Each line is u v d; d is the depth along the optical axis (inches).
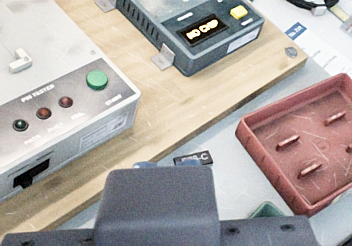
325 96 28.10
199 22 26.09
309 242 7.83
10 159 18.86
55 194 20.49
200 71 25.89
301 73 28.72
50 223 19.87
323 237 23.52
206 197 7.00
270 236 7.95
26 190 20.27
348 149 26.24
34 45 21.85
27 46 21.73
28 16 22.59
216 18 26.54
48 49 21.94
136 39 25.90
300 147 25.78
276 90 27.54
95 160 21.75
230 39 26.09
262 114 25.55
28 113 20.05
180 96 24.73
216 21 26.43
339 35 39.26
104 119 21.07
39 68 21.31
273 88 27.56
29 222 19.64
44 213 19.97
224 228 8.11
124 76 22.24
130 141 22.68
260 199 23.71
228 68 26.50
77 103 20.88
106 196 6.98
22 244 7.59
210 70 26.11
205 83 25.57
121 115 21.78
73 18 25.54
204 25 26.05
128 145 22.55
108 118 21.23
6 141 19.19
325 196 24.61
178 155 23.79
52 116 20.26
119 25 26.09
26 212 19.81
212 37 25.80
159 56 25.63
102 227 6.44
